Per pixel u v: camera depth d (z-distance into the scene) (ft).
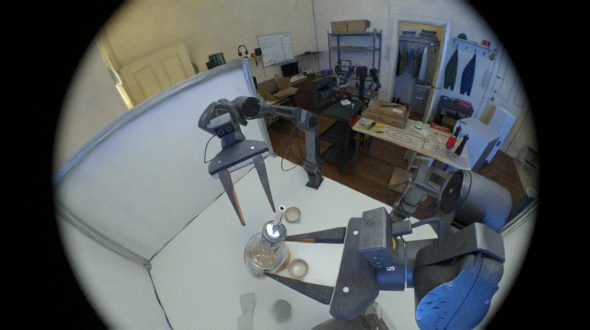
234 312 1.536
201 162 2.485
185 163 2.254
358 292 0.444
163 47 4.502
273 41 8.400
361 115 7.366
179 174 2.207
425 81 9.128
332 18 8.846
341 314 0.412
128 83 3.841
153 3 3.045
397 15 6.161
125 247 1.680
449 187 0.420
